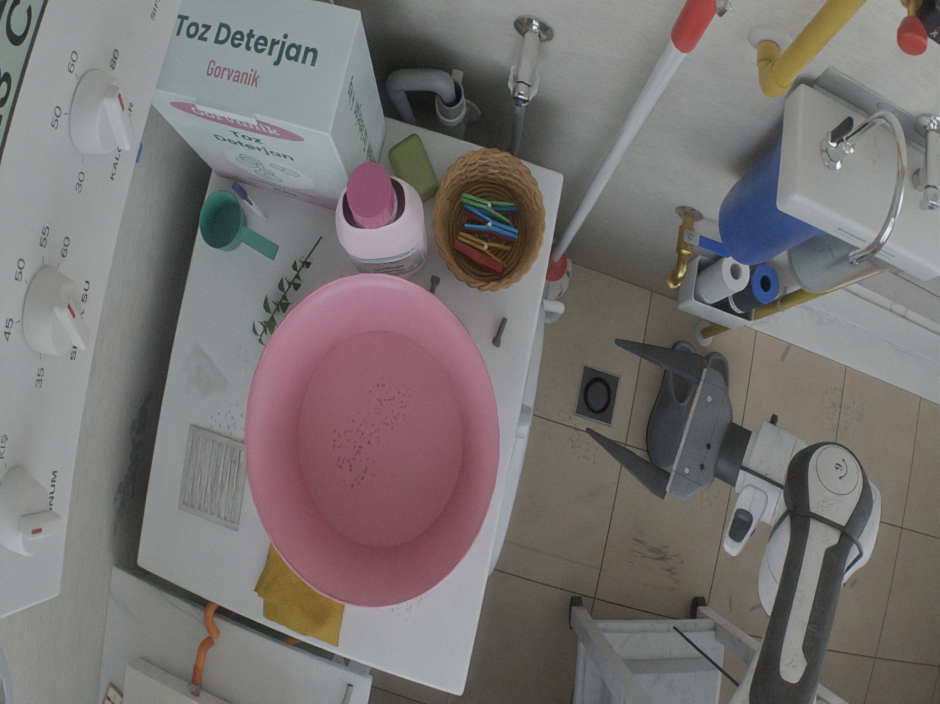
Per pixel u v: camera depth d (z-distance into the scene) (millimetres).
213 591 928
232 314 959
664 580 1773
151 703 901
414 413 948
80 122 283
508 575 1770
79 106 282
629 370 1815
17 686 699
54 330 280
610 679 1228
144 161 881
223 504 935
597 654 1359
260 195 973
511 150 1099
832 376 1822
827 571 548
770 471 726
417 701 1740
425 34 942
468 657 928
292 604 920
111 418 918
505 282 898
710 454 787
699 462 791
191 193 1066
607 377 1813
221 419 947
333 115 671
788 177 705
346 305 883
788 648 521
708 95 840
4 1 211
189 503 935
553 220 976
